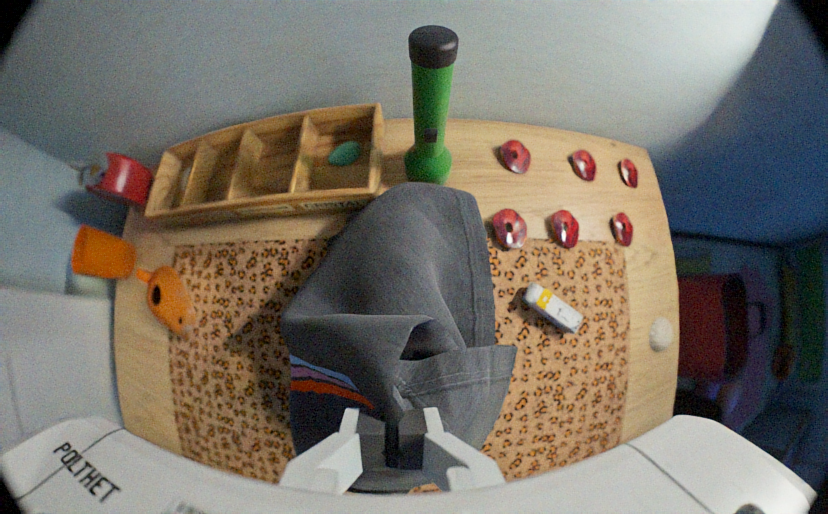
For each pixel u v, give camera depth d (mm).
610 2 93
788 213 242
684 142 216
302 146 216
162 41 101
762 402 375
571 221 226
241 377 211
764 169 171
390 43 166
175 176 248
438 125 164
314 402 163
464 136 253
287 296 225
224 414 204
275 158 249
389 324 100
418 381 113
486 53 172
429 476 68
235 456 195
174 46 113
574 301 217
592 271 222
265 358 215
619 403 196
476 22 142
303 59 172
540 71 182
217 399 207
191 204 222
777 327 432
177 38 107
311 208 225
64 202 180
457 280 218
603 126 239
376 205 195
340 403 151
